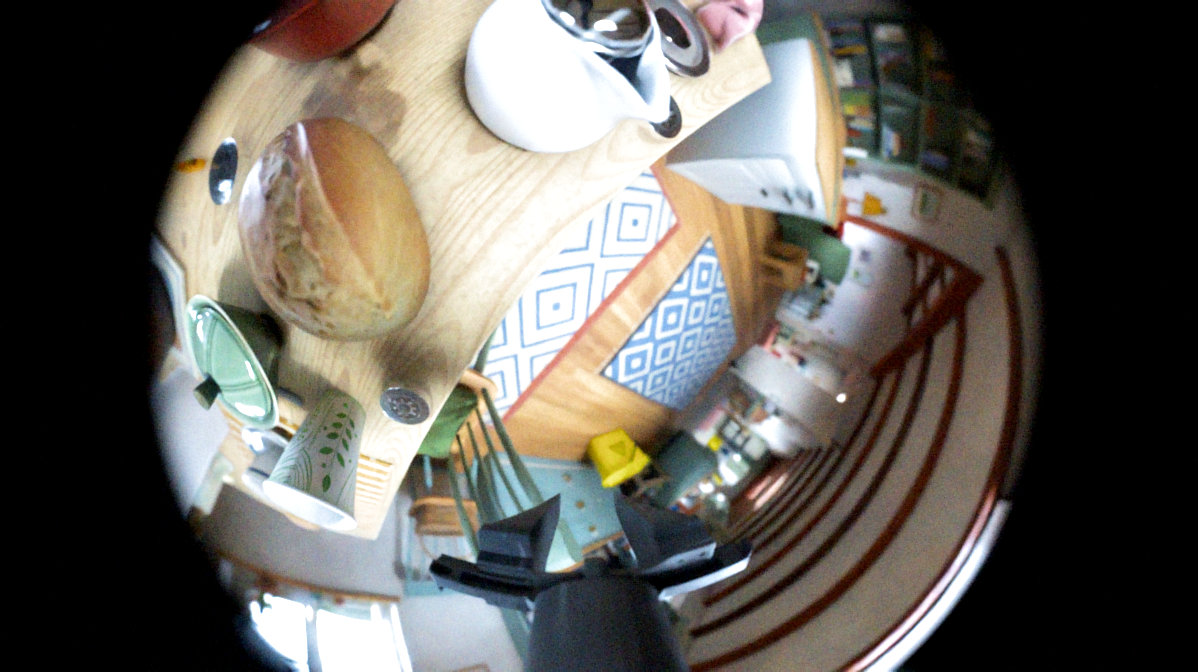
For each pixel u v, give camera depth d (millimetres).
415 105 58
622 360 1463
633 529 94
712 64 110
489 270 141
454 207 108
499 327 925
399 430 151
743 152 544
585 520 1240
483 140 95
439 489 1004
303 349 71
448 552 615
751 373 2765
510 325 949
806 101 237
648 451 2914
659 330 1513
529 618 448
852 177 665
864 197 616
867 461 800
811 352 4036
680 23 65
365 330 66
